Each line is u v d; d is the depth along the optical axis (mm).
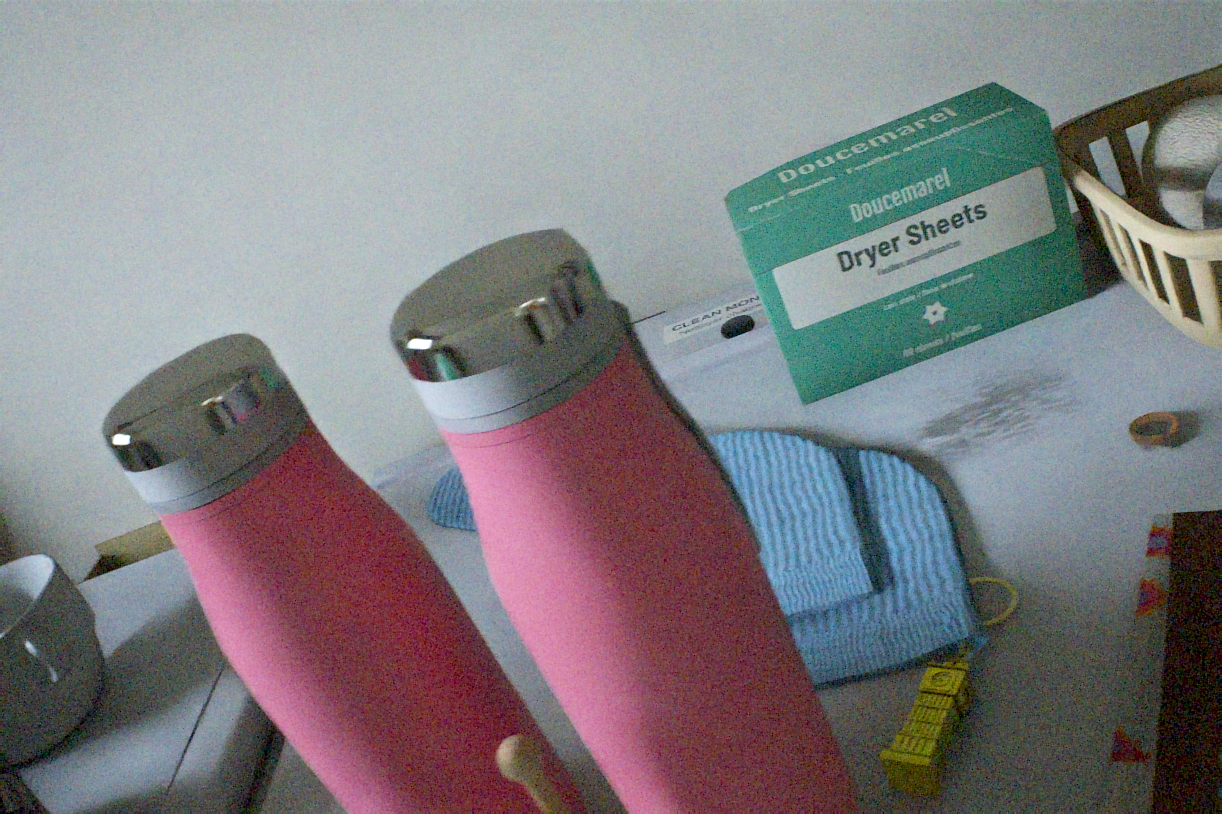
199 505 280
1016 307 554
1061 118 736
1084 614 375
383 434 860
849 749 367
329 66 718
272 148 746
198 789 487
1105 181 758
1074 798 314
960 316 555
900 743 340
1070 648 364
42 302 802
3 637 524
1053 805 315
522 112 735
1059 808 313
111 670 622
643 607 262
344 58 716
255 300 803
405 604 310
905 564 431
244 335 299
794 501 493
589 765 411
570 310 242
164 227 774
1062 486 438
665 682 272
